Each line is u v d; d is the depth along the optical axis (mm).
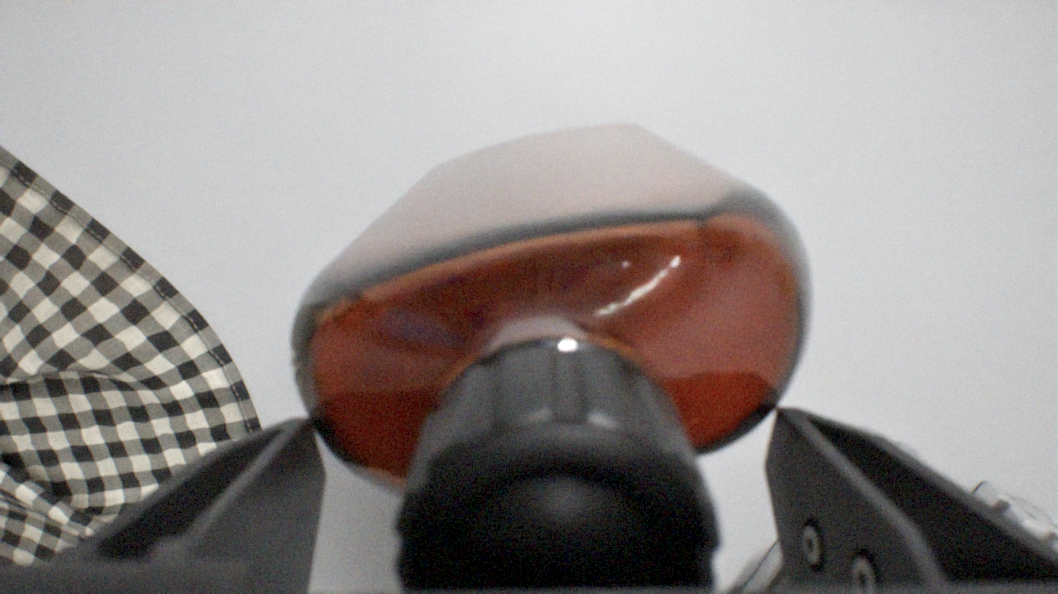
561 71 253
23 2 249
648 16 247
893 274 276
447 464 64
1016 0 243
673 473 63
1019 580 87
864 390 292
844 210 268
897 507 99
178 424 301
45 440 305
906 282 277
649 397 73
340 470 309
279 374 294
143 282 279
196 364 290
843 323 283
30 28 252
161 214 273
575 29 249
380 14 248
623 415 64
